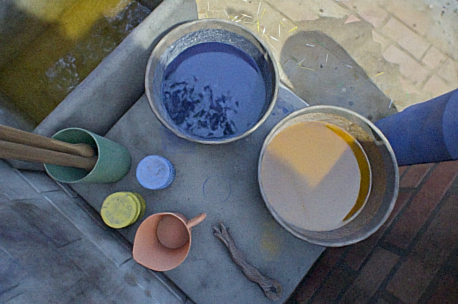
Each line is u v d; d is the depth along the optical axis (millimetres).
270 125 655
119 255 533
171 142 646
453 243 421
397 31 1250
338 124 535
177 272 598
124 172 608
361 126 502
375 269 530
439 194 527
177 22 598
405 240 513
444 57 1235
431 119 751
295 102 665
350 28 1248
